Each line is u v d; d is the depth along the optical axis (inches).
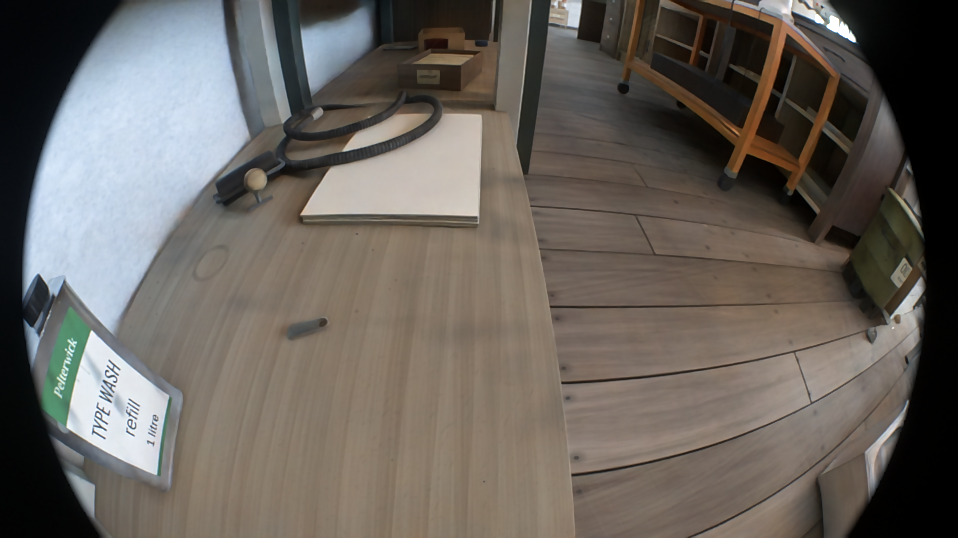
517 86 21.11
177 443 6.70
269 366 9.14
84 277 7.30
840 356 17.93
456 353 9.92
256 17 14.40
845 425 12.94
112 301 9.59
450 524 6.66
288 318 10.39
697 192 33.87
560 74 65.03
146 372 6.16
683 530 11.80
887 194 14.68
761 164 46.90
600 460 15.23
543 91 53.44
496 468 7.70
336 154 15.59
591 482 14.43
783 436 14.32
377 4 48.17
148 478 4.74
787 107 31.84
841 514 6.16
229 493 6.20
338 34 35.65
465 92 27.95
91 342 3.86
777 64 19.09
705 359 19.14
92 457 2.73
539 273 12.15
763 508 11.22
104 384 4.10
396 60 39.27
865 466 5.98
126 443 4.34
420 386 9.17
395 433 8.21
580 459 15.34
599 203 30.04
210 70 14.80
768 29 22.52
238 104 19.71
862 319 21.02
